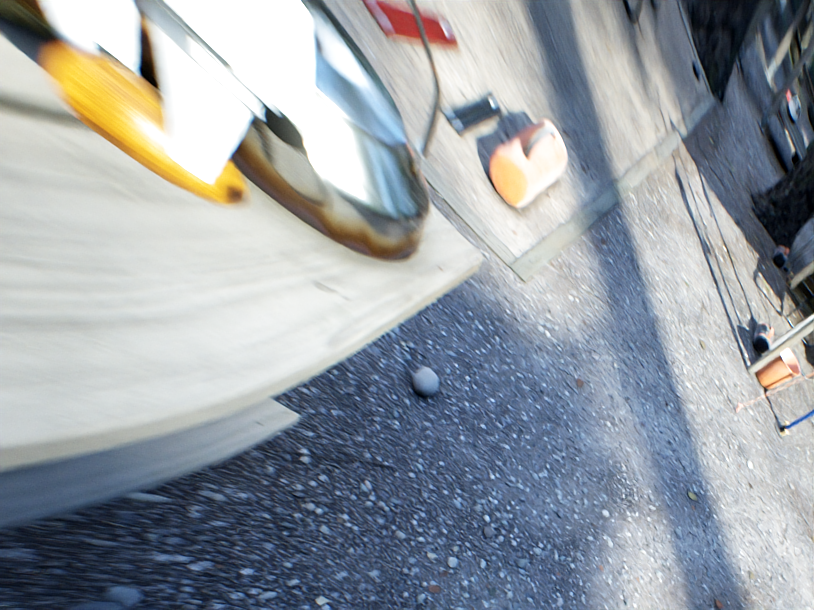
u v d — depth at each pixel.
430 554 1.284
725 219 4.249
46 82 0.550
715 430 2.654
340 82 0.567
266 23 0.430
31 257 0.481
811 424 3.776
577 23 3.226
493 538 1.434
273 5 0.430
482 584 1.353
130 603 0.956
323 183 0.570
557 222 2.333
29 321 0.461
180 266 0.525
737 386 3.077
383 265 0.665
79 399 0.449
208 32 0.421
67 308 0.473
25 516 0.721
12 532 0.951
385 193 0.602
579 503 1.725
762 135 6.429
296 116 0.448
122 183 0.538
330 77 0.562
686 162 4.025
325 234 0.620
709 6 5.042
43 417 0.438
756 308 3.921
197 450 0.805
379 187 0.597
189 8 0.417
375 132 0.579
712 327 3.165
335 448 1.225
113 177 0.537
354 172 0.582
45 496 0.732
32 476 0.736
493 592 1.366
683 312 2.942
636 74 3.760
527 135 2.159
